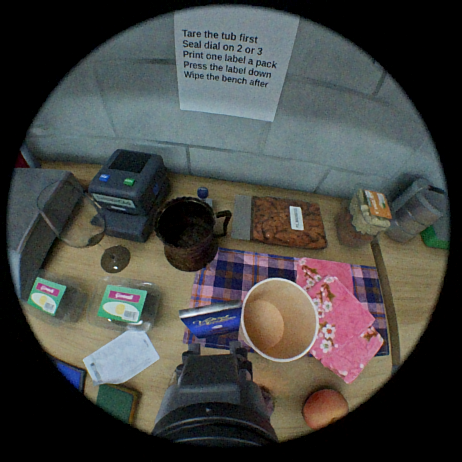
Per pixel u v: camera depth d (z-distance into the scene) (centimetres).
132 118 45.6
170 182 57.1
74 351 32.3
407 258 50.1
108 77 36.9
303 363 35.3
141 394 30.3
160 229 37.6
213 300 40.5
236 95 38.9
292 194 58.7
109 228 42.1
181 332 36.8
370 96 34.6
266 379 33.5
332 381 33.6
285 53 31.0
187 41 30.8
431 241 50.6
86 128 48.5
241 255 46.5
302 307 31.4
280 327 37.8
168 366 33.4
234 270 44.4
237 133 46.8
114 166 41.7
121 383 30.8
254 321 38.0
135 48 32.0
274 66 33.2
